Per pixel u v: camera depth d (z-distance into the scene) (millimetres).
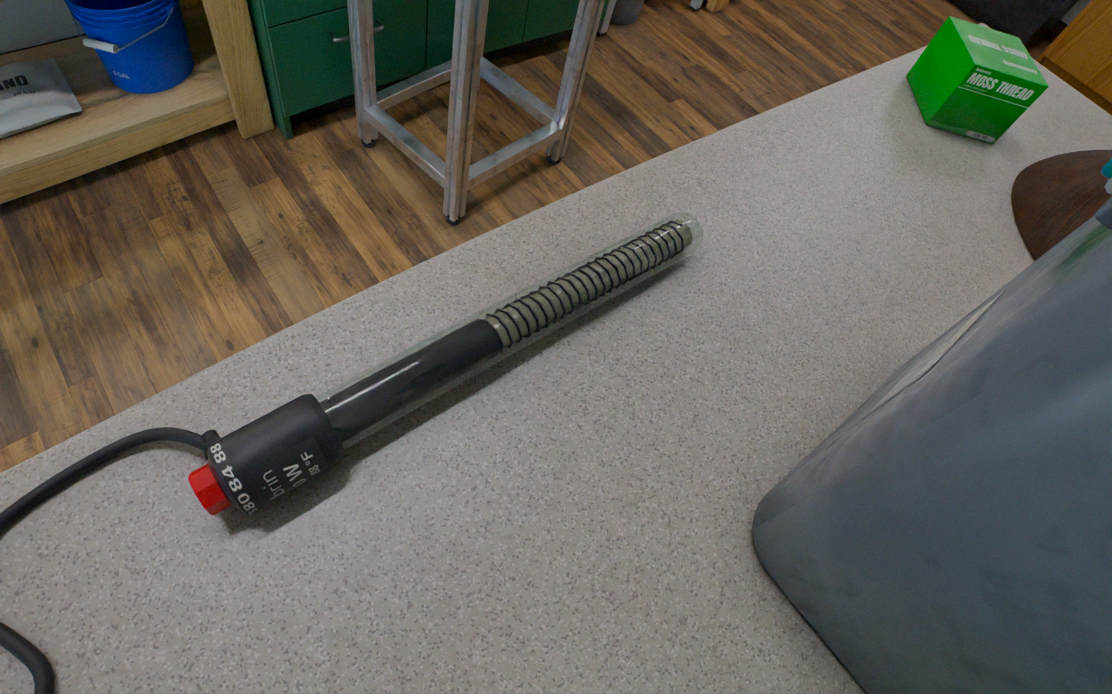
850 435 264
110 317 1256
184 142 1531
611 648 278
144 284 1309
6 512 251
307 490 290
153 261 1342
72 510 263
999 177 532
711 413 350
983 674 214
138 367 1214
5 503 259
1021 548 178
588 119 1835
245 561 268
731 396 358
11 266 1270
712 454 337
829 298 411
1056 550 169
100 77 1426
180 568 261
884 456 218
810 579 277
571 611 284
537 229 394
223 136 1563
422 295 355
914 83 573
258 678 246
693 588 299
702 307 387
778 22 2376
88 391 1169
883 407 259
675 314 380
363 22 1303
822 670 288
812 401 367
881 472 219
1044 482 163
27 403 1132
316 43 1397
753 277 408
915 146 528
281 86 1429
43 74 1339
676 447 336
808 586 281
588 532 304
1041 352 157
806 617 294
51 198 1376
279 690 245
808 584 280
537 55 1957
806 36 2362
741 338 380
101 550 258
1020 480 169
